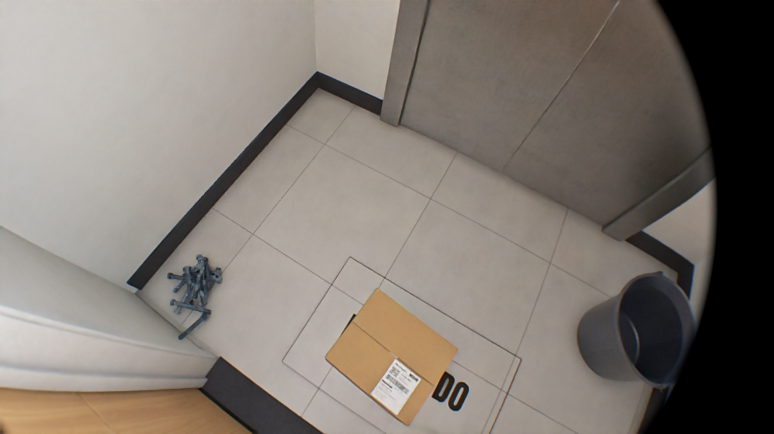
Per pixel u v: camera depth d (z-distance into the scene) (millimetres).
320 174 1259
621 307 979
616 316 780
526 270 1075
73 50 559
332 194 1219
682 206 870
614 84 759
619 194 986
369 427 890
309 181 1246
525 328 993
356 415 905
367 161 1280
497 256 1100
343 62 1274
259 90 1123
